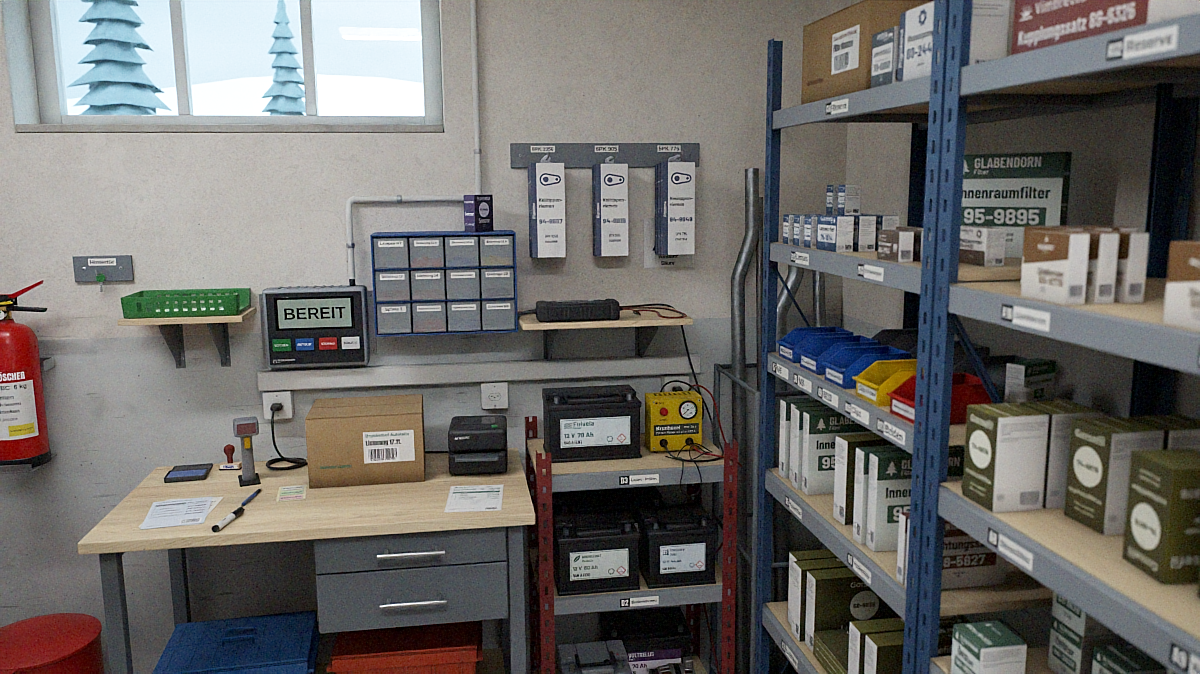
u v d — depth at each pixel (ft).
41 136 8.569
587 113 9.339
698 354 9.838
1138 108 5.676
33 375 8.517
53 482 9.075
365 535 7.549
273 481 8.668
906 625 5.708
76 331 8.888
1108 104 5.766
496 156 9.262
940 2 5.067
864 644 6.677
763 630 8.650
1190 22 3.395
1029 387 5.887
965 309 4.951
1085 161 6.164
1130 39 3.692
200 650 8.330
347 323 9.050
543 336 9.617
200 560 9.427
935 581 5.521
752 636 8.937
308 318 8.982
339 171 9.043
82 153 8.648
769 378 8.260
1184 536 3.977
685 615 10.398
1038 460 4.895
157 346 9.029
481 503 8.007
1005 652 5.082
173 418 9.161
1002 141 7.076
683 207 9.176
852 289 9.818
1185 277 3.558
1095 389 6.145
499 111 9.197
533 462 8.906
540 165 8.889
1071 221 6.323
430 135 9.127
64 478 9.085
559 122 9.308
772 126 7.781
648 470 8.585
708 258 9.782
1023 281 4.567
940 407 5.217
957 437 5.452
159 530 7.448
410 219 9.224
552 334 9.081
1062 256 4.267
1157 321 3.736
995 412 4.928
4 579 9.146
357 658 8.239
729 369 10.017
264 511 7.864
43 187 8.641
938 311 5.202
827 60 7.108
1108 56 3.818
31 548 9.141
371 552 7.679
